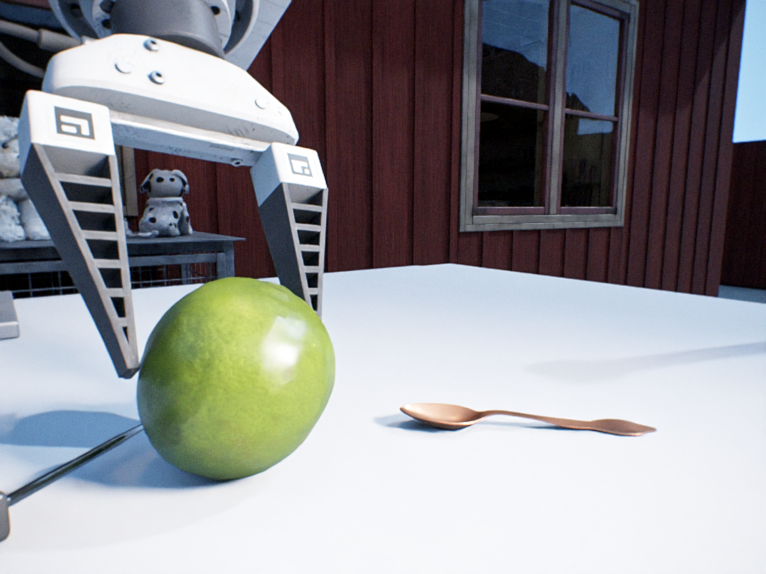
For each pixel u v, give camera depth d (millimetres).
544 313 502
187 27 232
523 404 271
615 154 2891
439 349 375
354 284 685
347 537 162
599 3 2649
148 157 1558
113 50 209
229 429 167
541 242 2614
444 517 173
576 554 155
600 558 153
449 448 222
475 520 171
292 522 170
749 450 221
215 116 233
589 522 170
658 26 2967
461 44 2182
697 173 3421
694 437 233
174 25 229
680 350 374
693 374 321
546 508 178
